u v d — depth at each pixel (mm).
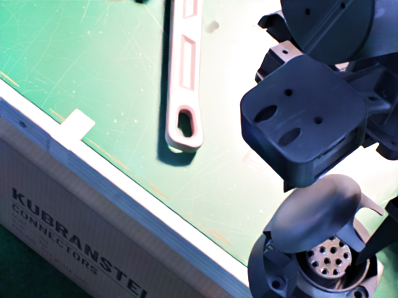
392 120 567
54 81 866
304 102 525
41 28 883
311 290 665
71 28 887
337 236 630
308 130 518
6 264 1633
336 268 678
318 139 515
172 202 837
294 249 639
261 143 527
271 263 682
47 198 1441
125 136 855
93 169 841
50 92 861
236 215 840
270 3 922
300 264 682
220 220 836
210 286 1344
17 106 852
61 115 855
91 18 893
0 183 1517
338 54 490
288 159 512
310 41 503
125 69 878
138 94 871
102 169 840
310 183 529
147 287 1446
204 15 909
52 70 869
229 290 844
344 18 482
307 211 643
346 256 687
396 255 844
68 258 1567
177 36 874
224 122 871
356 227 692
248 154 862
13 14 885
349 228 631
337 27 487
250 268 700
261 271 683
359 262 643
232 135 867
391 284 834
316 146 514
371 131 572
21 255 1641
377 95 560
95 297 1618
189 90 860
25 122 859
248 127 529
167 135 843
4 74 862
